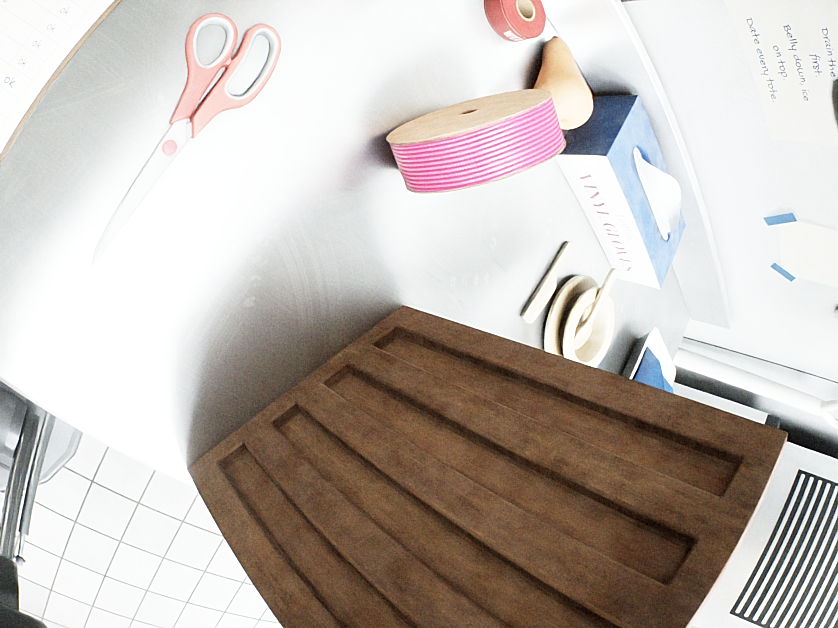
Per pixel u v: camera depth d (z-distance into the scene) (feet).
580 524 0.730
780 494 2.968
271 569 0.814
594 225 1.996
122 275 0.976
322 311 1.329
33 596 3.051
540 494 0.813
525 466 0.874
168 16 0.867
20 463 2.041
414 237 1.462
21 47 0.644
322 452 1.106
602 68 1.695
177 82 0.940
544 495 0.808
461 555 0.764
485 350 1.165
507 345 1.150
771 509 2.962
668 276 2.656
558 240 1.892
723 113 1.553
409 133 1.184
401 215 1.416
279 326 1.260
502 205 1.658
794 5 0.865
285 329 1.272
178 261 1.057
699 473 0.705
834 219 1.505
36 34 0.658
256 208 1.149
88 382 0.964
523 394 1.043
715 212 2.115
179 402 1.126
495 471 0.896
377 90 1.269
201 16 0.918
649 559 0.621
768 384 2.787
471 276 1.639
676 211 1.863
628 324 2.423
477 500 0.815
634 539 0.663
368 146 1.297
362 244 1.359
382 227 1.386
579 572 0.627
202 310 1.121
